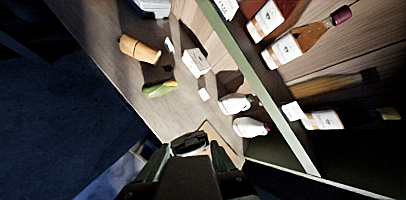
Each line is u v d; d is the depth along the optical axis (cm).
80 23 30.2
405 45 20.5
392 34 20.7
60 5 28.9
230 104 46.2
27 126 65.8
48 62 78.4
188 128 39.5
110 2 37.3
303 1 25.6
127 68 33.7
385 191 20.9
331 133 36.1
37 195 60.7
